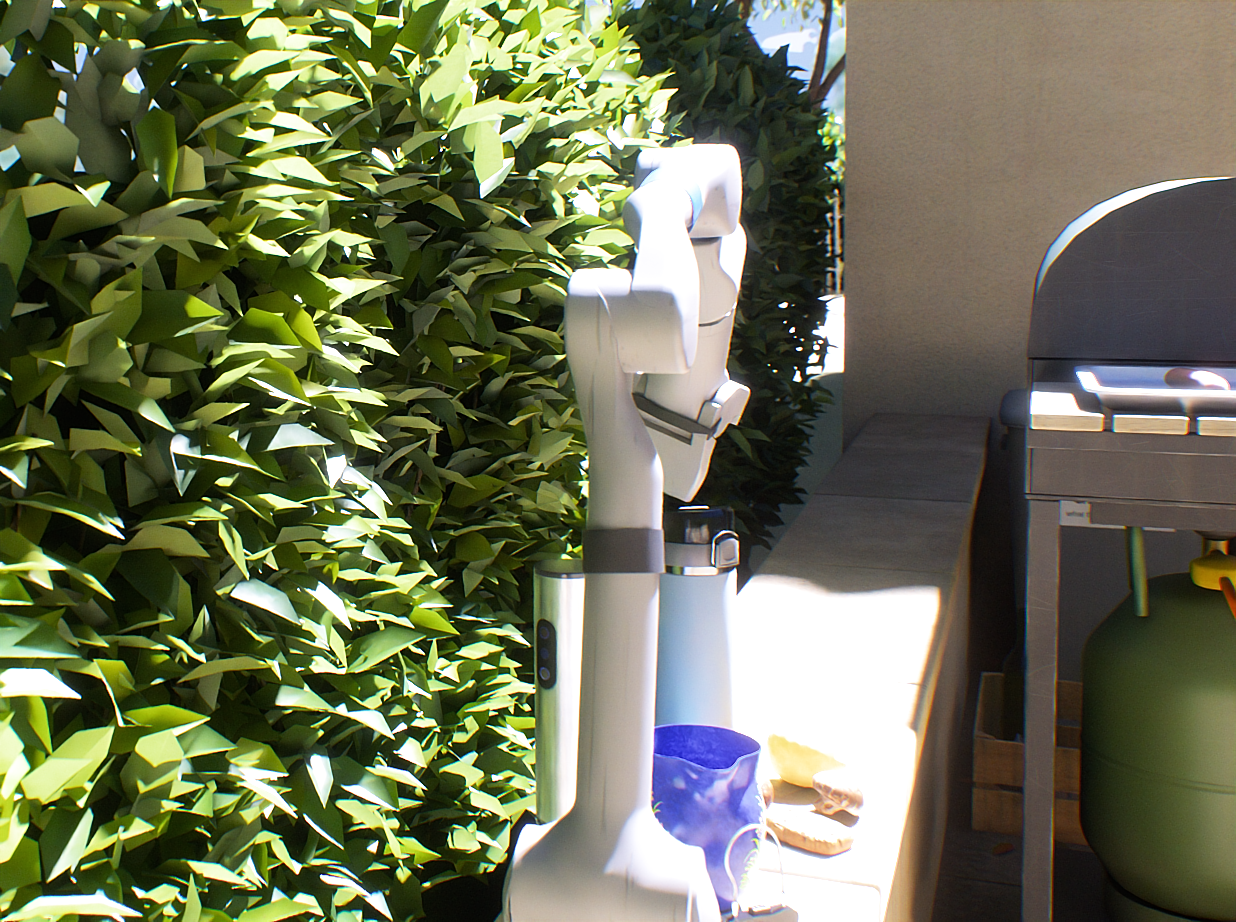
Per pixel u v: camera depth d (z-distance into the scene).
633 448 0.978
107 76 1.057
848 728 1.606
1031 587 1.797
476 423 1.858
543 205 1.807
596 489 0.986
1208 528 1.868
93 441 1.067
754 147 3.082
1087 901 2.166
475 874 1.814
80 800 1.028
